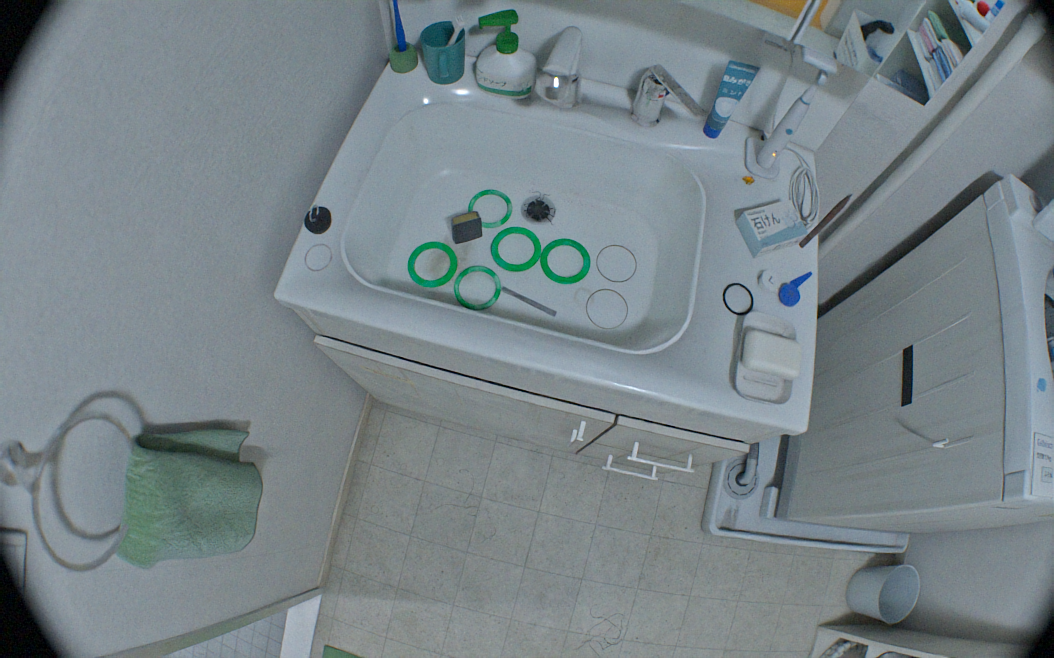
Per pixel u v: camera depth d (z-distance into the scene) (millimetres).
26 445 275
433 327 669
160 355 491
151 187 412
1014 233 600
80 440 358
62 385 327
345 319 674
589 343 677
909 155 766
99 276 364
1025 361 534
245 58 494
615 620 1256
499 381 826
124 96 327
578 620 1252
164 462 448
